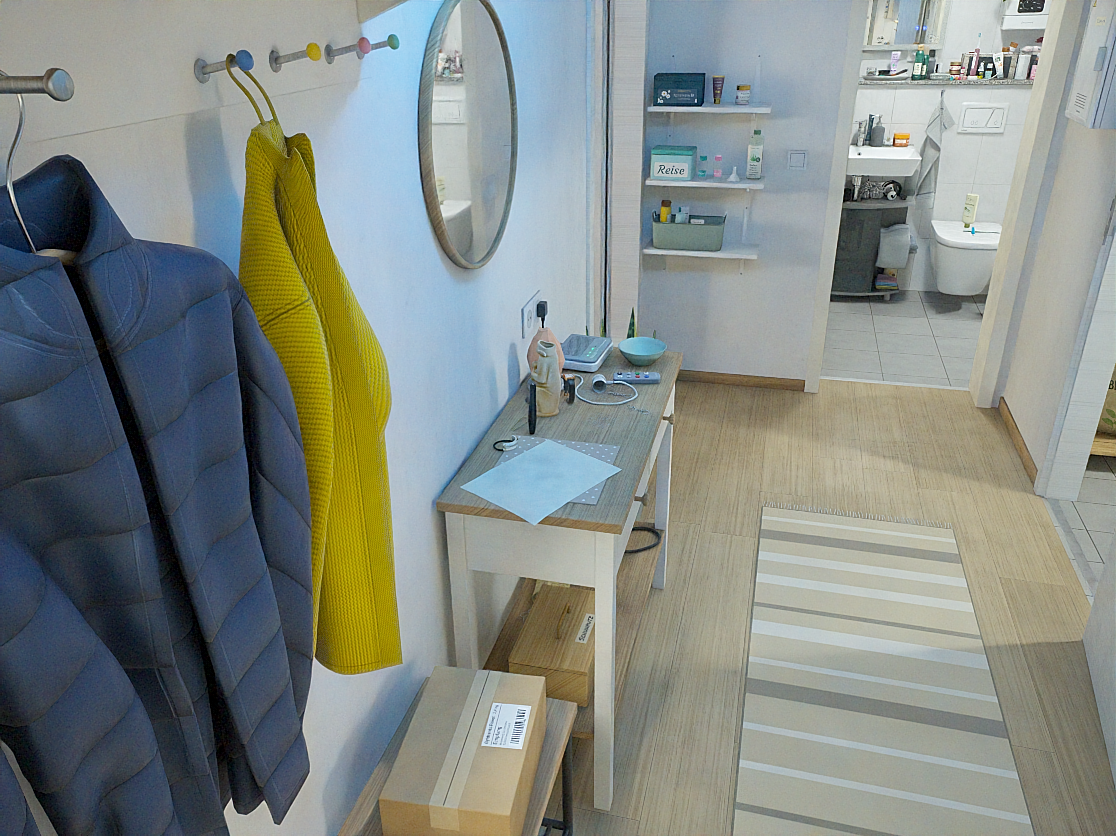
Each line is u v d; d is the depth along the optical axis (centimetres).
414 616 179.3
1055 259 346.5
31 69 76.6
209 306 84.7
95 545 76.0
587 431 208.8
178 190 98.4
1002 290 381.0
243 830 124.9
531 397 203.2
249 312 92.1
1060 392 318.5
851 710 235.7
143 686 84.9
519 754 149.1
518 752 149.5
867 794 211.5
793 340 414.5
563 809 187.8
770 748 224.2
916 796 211.0
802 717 233.5
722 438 379.5
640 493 207.5
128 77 87.3
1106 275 295.9
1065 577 288.5
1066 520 318.5
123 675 77.8
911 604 275.7
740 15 363.2
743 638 262.5
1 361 62.8
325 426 105.1
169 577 86.1
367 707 161.4
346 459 112.4
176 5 92.9
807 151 377.5
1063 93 347.1
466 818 140.1
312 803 144.3
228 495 89.6
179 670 89.4
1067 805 209.4
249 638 95.2
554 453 198.4
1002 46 512.5
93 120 83.5
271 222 97.9
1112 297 298.3
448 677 165.9
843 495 335.8
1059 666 251.3
